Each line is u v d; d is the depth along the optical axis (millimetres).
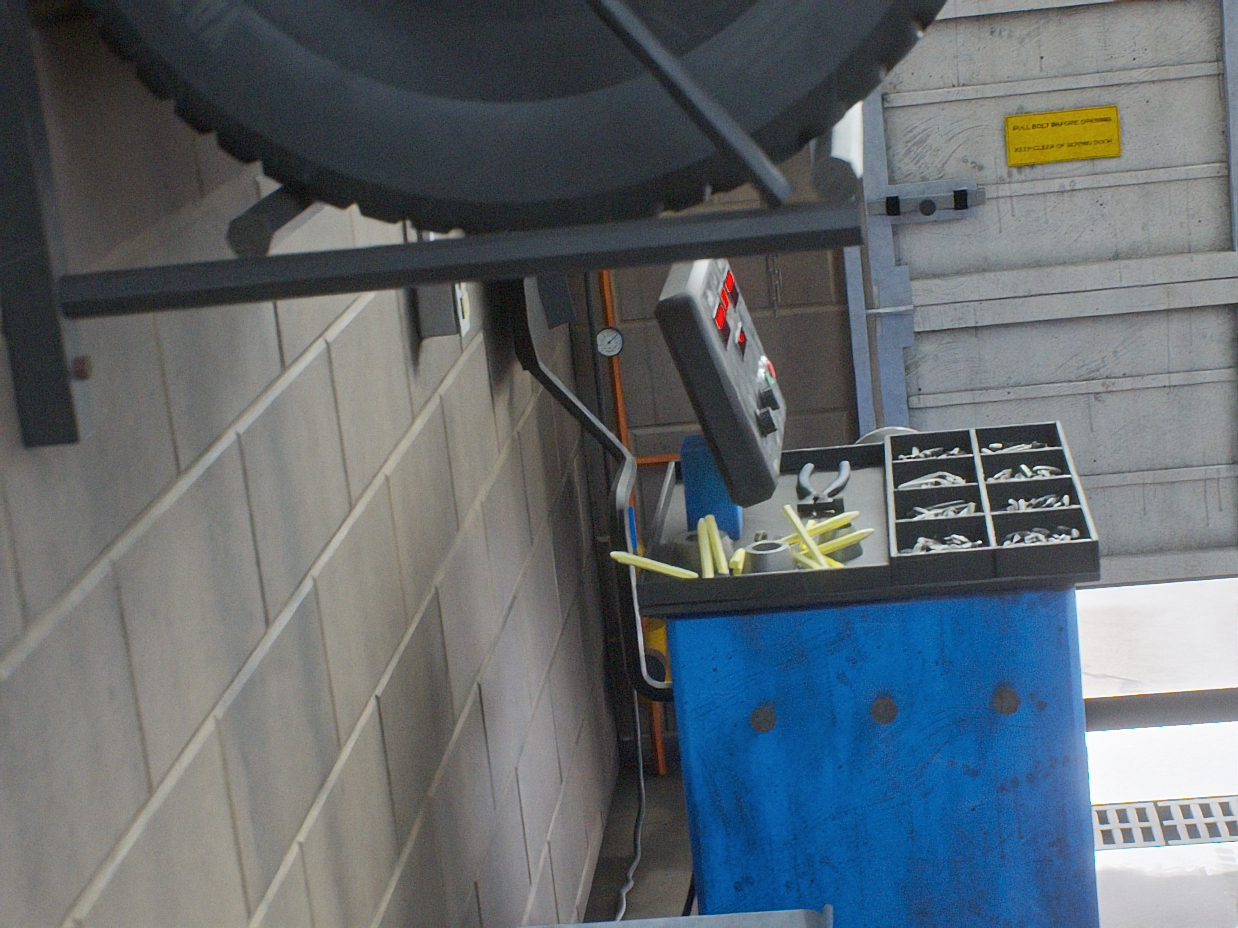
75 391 1751
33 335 1735
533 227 1782
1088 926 3276
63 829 1770
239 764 2232
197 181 2265
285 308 2538
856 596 3170
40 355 1738
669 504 3649
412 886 2908
